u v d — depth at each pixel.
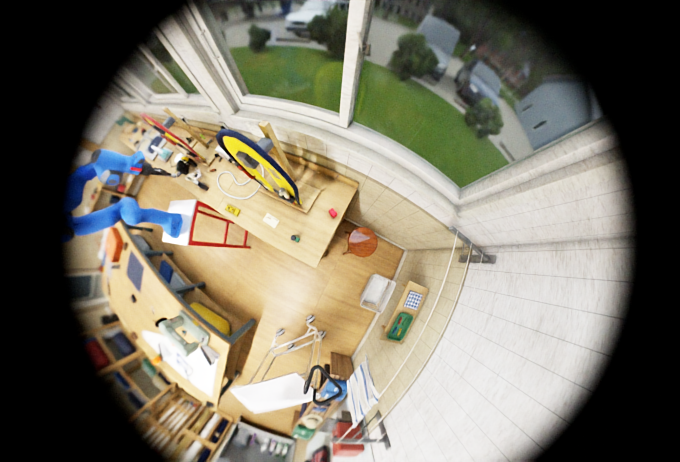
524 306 0.289
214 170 0.665
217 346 0.738
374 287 1.647
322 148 0.579
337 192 0.799
